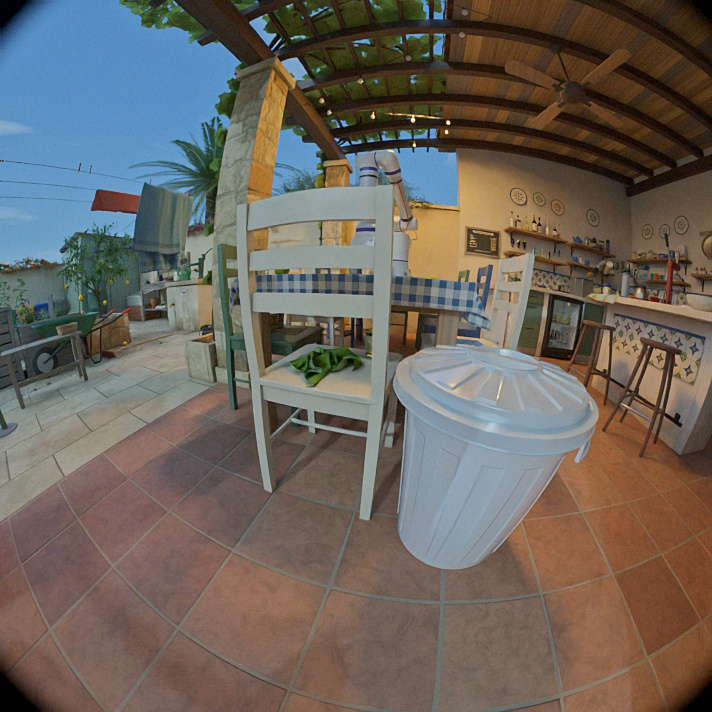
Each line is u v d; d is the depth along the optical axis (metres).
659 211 1.474
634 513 0.437
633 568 0.245
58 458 0.511
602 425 1.111
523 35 0.526
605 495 0.592
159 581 0.320
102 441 0.762
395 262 1.362
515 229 2.765
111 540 0.355
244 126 1.132
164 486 0.671
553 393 0.344
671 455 0.607
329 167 3.016
